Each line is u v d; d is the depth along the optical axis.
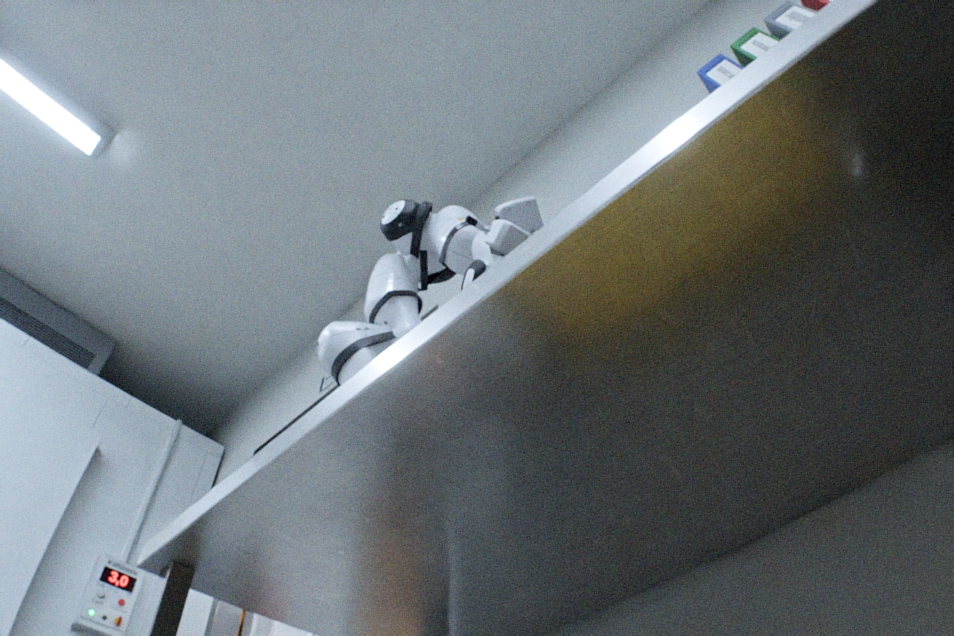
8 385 2.109
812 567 0.786
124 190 2.374
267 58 2.090
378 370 0.585
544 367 0.581
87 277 2.637
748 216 0.482
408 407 0.605
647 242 0.492
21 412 2.097
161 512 2.450
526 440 0.654
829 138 0.439
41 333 2.537
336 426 0.617
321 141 2.316
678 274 0.517
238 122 2.236
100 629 1.916
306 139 2.306
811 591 0.768
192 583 0.827
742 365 0.599
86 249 2.539
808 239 0.501
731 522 0.810
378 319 1.123
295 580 0.832
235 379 3.130
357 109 2.244
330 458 0.651
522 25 2.085
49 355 2.418
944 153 0.451
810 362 0.605
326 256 2.668
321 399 2.415
